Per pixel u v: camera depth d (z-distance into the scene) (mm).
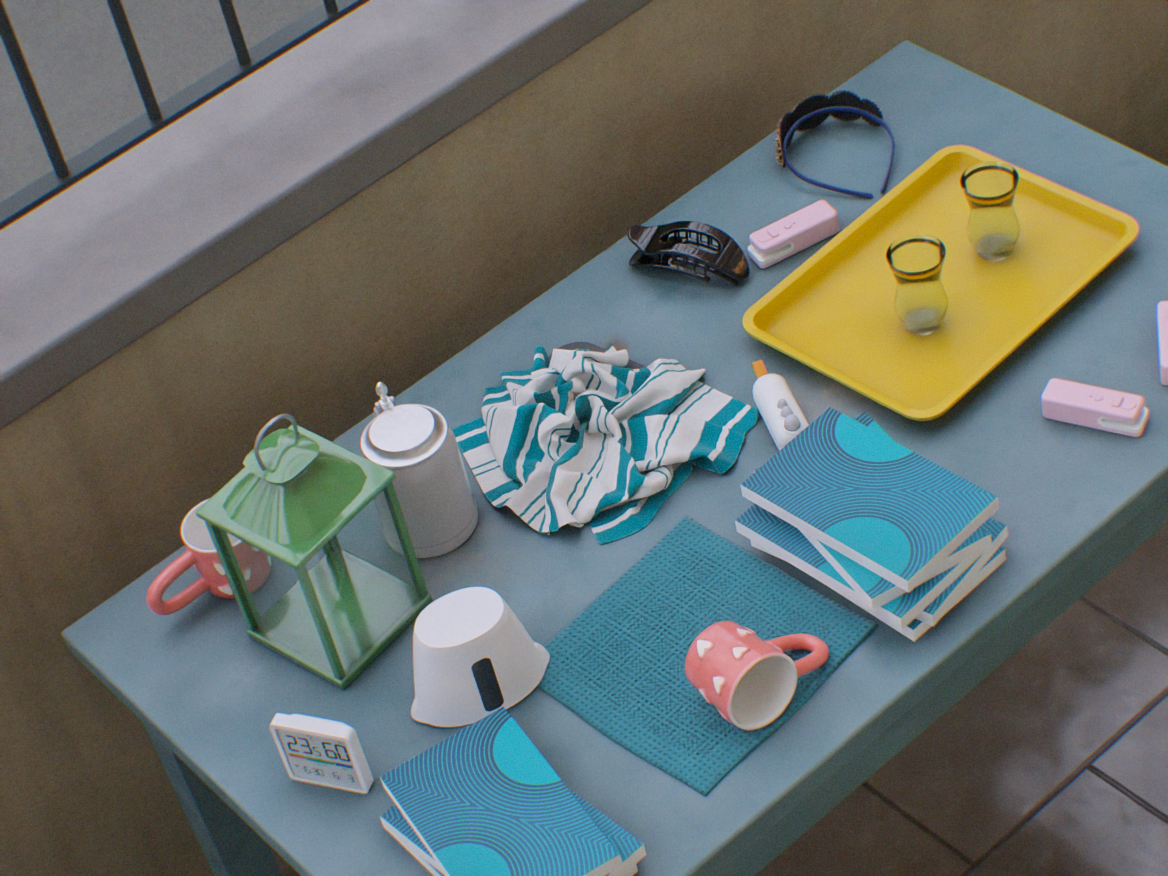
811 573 2297
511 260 2855
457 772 2186
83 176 2511
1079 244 2603
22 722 2677
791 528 2326
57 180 2504
